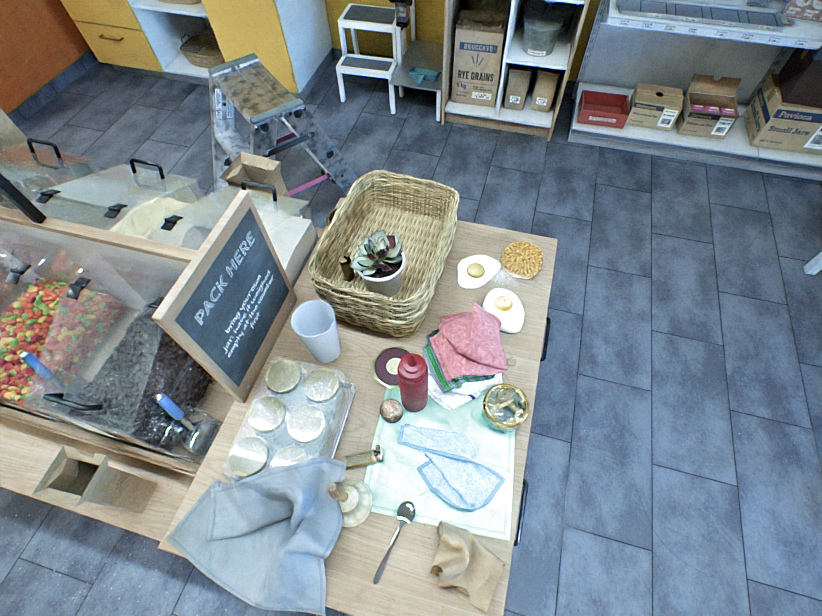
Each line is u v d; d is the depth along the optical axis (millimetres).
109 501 838
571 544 1511
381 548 763
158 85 3019
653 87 2471
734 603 1417
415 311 879
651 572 1465
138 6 2612
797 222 2279
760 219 2294
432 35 2848
